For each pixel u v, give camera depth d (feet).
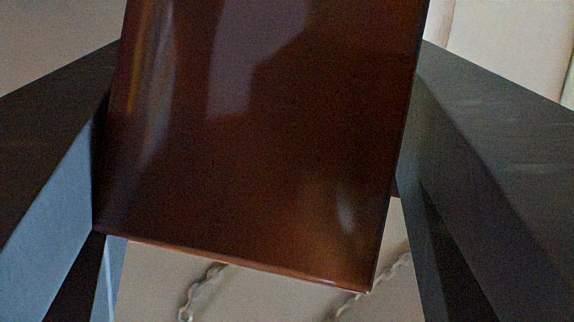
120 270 0.445
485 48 0.548
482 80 0.410
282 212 0.392
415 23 0.384
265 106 0.388
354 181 0.391
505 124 0.373
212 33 0.385
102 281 0.415
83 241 0.384
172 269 0.880
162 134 0.390
